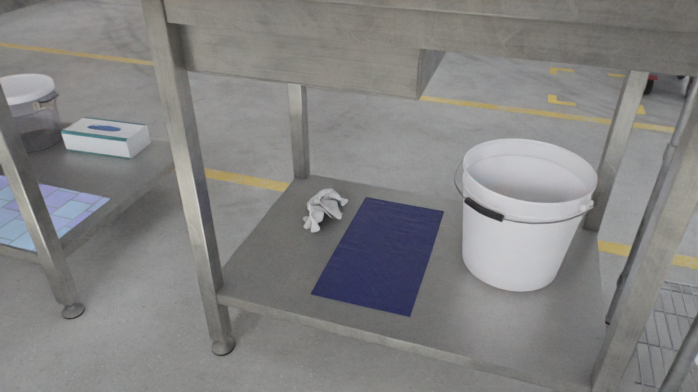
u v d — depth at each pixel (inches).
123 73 115.68
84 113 98.09
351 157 84.32
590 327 43.88
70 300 54.14
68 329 53.93
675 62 26.16
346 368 49.97
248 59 34.83
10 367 49.96
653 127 93.77
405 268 49.94
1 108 43.13
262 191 75.85
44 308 56.39
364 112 98.83
